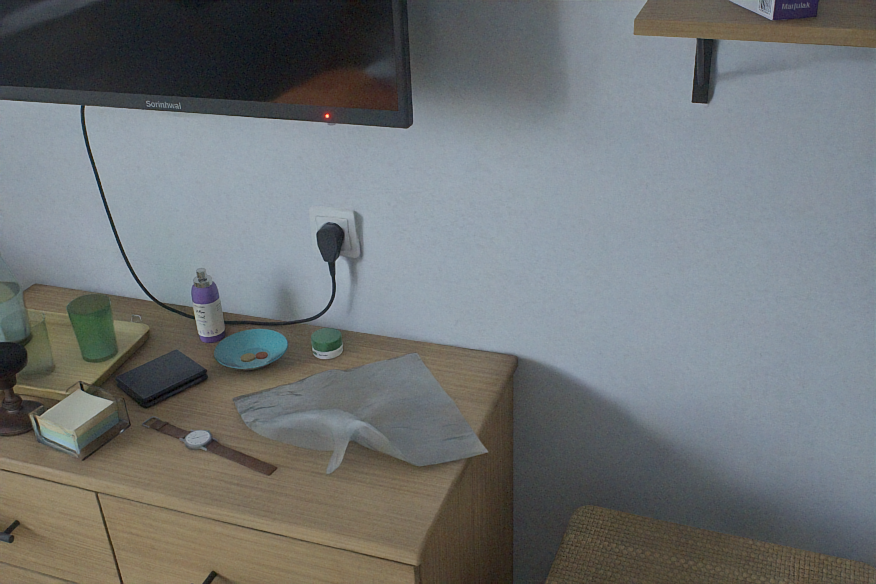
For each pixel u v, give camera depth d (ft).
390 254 4.878
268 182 4.918
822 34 3.158
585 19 3.986
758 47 3.808
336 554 3.816
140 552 4.259
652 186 4.239
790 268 4.204
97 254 5.566
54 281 5.796
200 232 5.226
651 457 4.939
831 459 4.591
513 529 5.503
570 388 4.902
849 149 3.877
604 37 3.996
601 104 4.138
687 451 4.847
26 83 4.474
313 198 4.872
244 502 3.935
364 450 4.211
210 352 4.986
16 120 5.287
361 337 5.059
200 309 4.960
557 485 5.238
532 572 5.618
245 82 4.074
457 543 4.267
